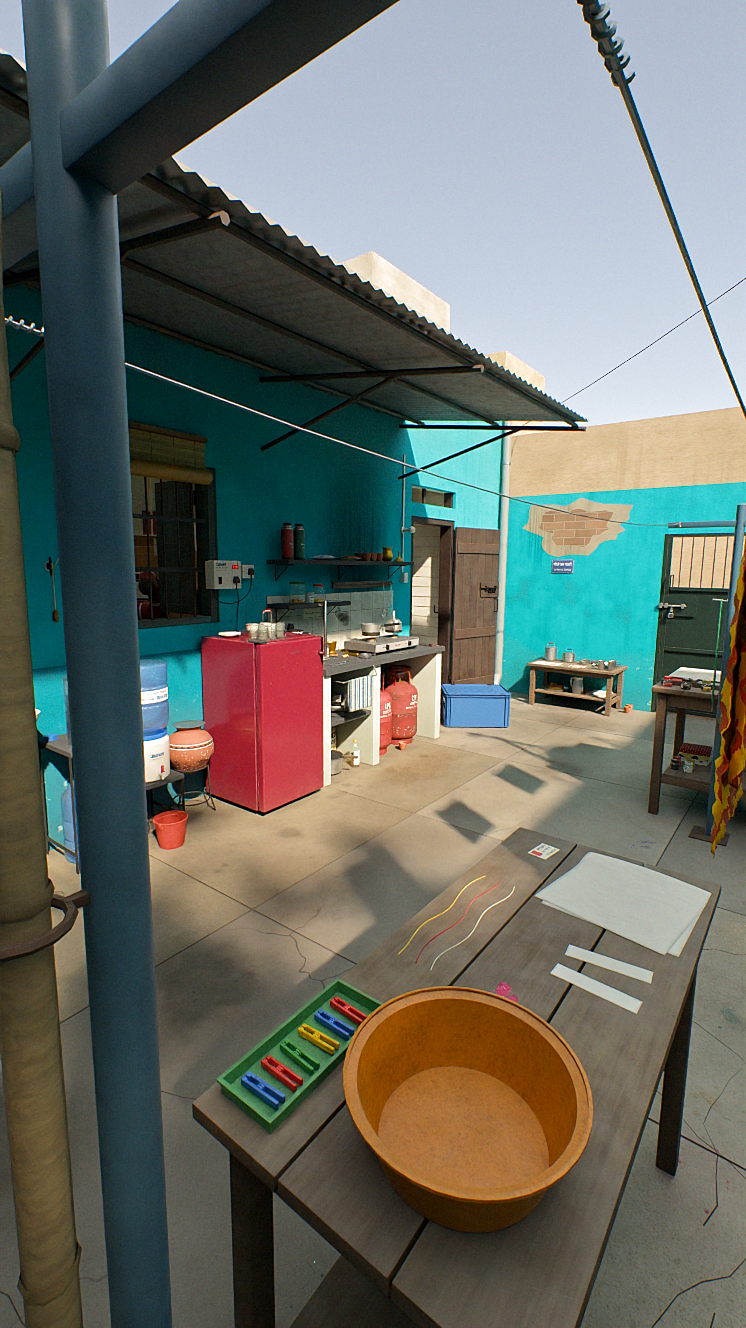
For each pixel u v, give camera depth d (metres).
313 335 2.900
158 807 3.536
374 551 4.979
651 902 1.299
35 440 2.802
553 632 6.602
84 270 0.336
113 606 0.368
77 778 0.382
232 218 1.788
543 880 1.392
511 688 6.985
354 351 3.118
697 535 5.648
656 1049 0.905
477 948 1.140
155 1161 0.436
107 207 0.343
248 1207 0.821
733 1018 1.951
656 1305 1.190
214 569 3.587
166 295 2.584
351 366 3.430
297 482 4.190
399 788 3.931
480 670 6.448
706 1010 1.985
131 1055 0.411
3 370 0.315
